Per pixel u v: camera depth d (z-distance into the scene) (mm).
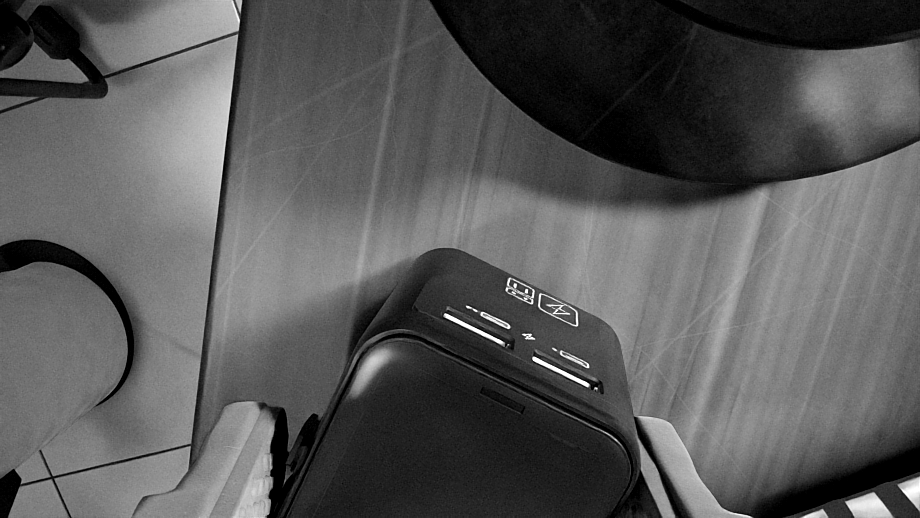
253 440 139
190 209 1287
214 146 1256
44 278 1258
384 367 128
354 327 185
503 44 147
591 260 175
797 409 179
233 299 187
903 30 97
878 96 139
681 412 182
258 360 190
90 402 1275
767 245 170
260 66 172
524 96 152
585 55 141
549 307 166
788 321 174
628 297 176
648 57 137
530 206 173
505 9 143
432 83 169
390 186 176
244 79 173
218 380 193
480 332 141
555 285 177
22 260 1328
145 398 1386
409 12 166
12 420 1059
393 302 141
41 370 1126
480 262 173
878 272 169
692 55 135
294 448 136
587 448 128
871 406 177
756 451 182
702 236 171
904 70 136
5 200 1319
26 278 1240
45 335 1159
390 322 129
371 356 128
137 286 1333
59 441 1428
